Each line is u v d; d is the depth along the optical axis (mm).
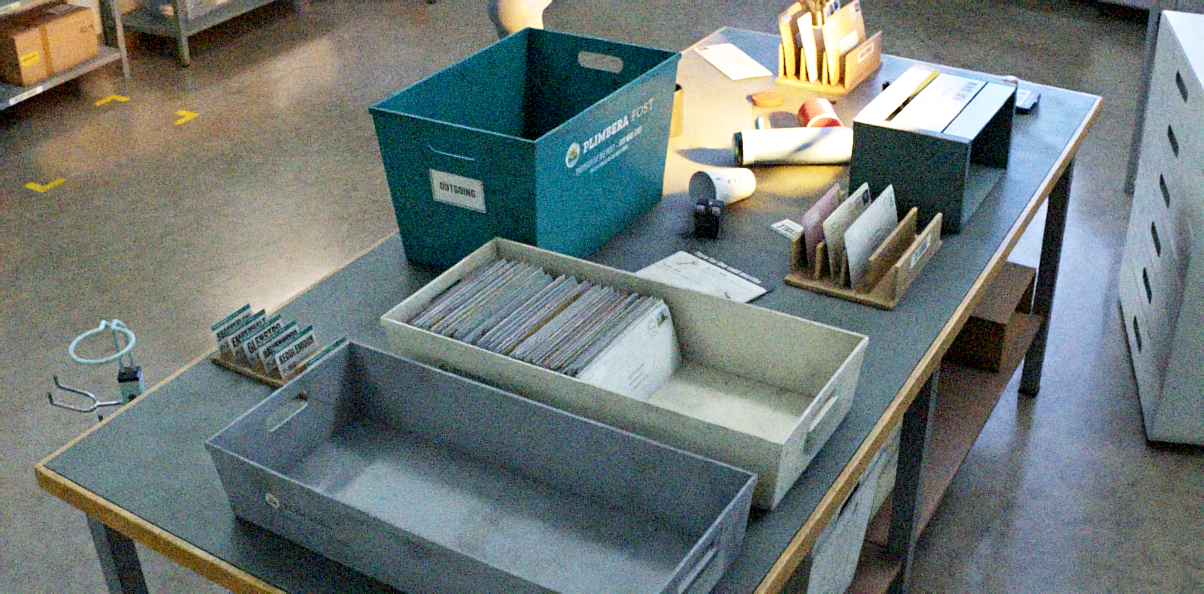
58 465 1802
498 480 1755
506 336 1897
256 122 5091
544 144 2052
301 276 3970
